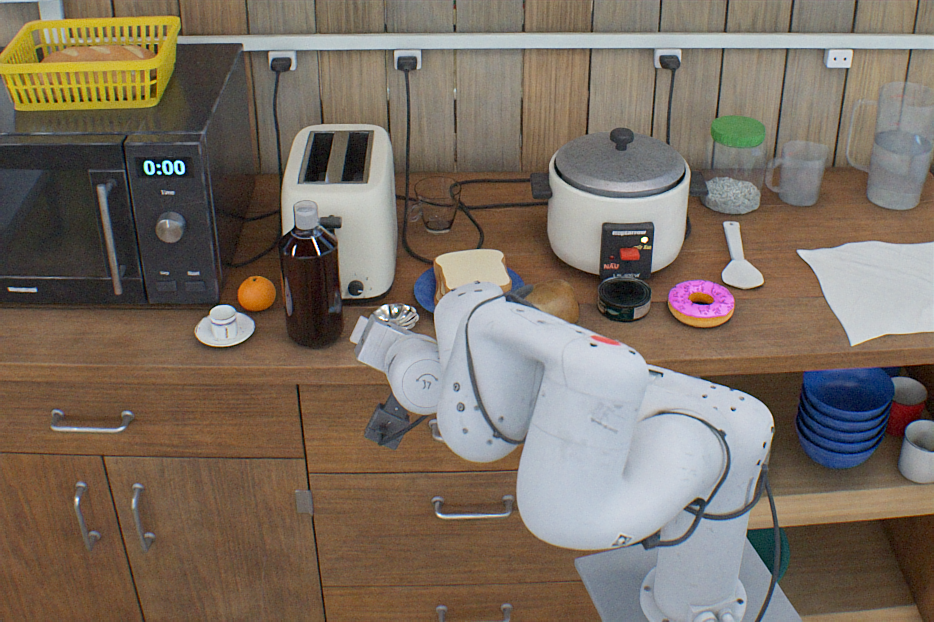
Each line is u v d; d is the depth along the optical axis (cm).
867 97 223.7
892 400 211.5
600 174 183.8
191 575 188.6
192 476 178.7
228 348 169.7
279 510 182.8
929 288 188.3
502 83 217.3
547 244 200.0
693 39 214.0
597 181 182.7
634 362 91.9
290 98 215.6
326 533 185.7
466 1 209.8
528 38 211.7
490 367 98.2
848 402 207.5
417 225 204.8
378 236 177.4
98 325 173.4
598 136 195.9
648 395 108.8
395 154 222.1
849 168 228.6
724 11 214.0
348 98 216.3
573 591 195.5
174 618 193.2
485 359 98.3
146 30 207.7
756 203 211.2
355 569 189.8
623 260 184.1
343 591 192.0
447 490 183.0
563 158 189.4
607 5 211.9
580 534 90.1
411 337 134.0
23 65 168.6
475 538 188.2
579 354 91.2
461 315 117.7
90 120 170.8
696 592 123.1
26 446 174.3
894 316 180.5
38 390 169.6
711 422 105.0
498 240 200.8
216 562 187.4
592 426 90.1
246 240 198.4
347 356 169.2
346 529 185.5
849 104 224.0
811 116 224.7
